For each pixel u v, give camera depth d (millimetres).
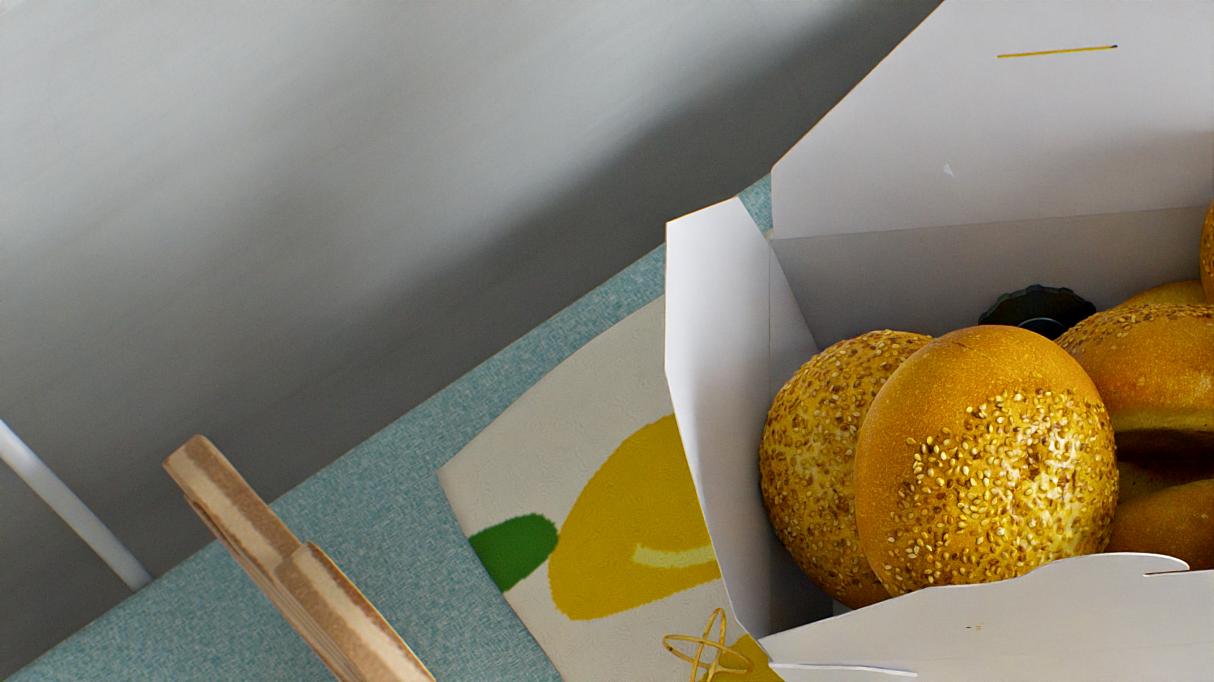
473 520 860
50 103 768
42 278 816
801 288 832
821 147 790
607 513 857
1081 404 717
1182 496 752
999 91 776
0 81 751
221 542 831
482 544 856
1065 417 712
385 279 916
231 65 800
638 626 840
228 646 851
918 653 753
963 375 705
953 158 792
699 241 751
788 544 764
